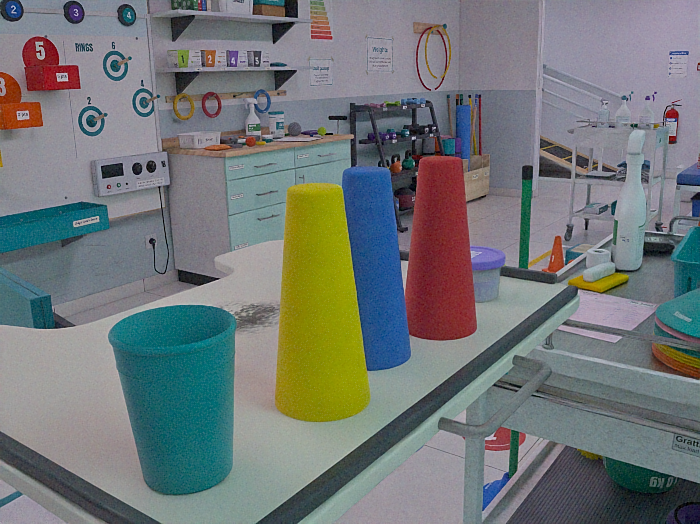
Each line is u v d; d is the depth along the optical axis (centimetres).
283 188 425.3
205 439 40.7
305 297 48.6
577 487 124.6
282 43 483.5
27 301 141.7
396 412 51.3
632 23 783.3
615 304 115.0
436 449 232.1
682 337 87.9
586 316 109.8
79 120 358.8
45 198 349.3
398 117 621.2
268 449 46.5
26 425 50.3
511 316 70.8
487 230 552.6
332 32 527.0
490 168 708.1
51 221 327.6
